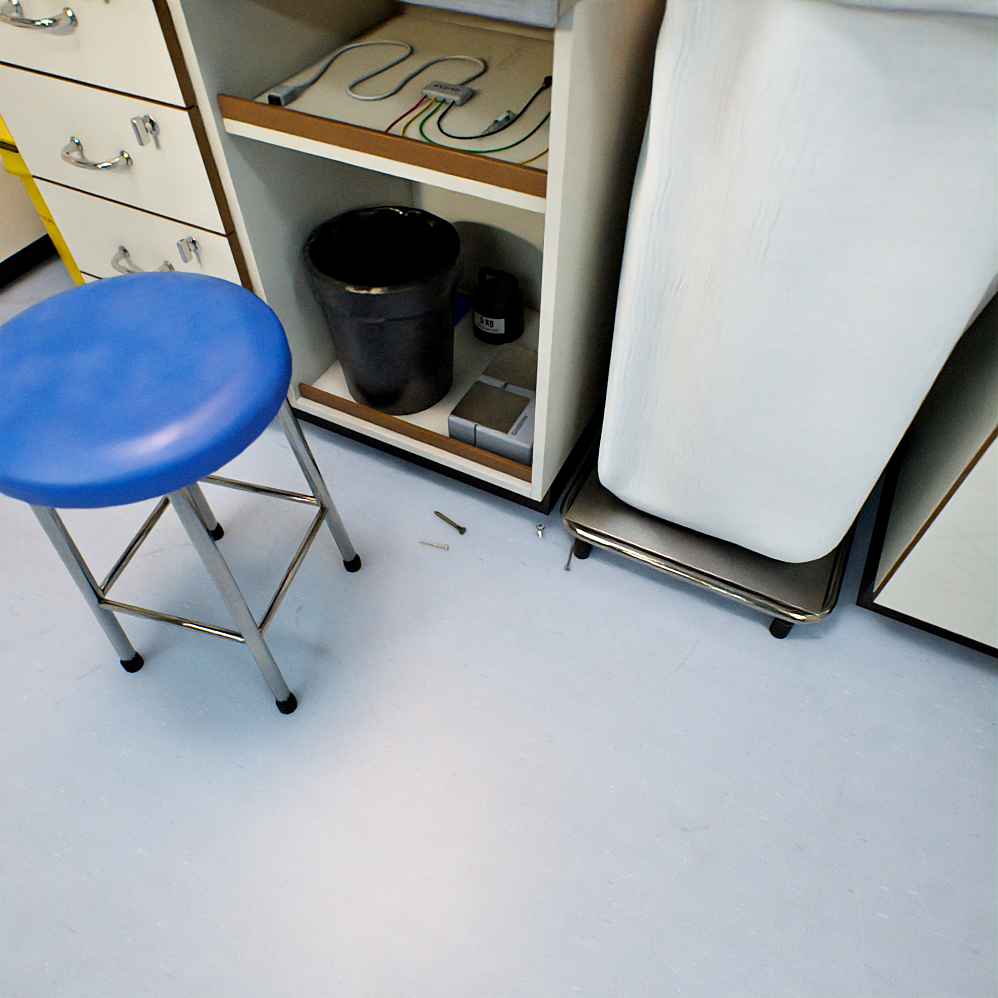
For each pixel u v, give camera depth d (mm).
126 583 1197
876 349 764
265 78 993
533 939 877
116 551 1237
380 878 919
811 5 574
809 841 943
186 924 889
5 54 1004
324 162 1161
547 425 1065
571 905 899
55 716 1055
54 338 772
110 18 877
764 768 1002
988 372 923
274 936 880
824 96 614
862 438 851
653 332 918
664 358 944
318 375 1354
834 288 735
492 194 844
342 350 1211
